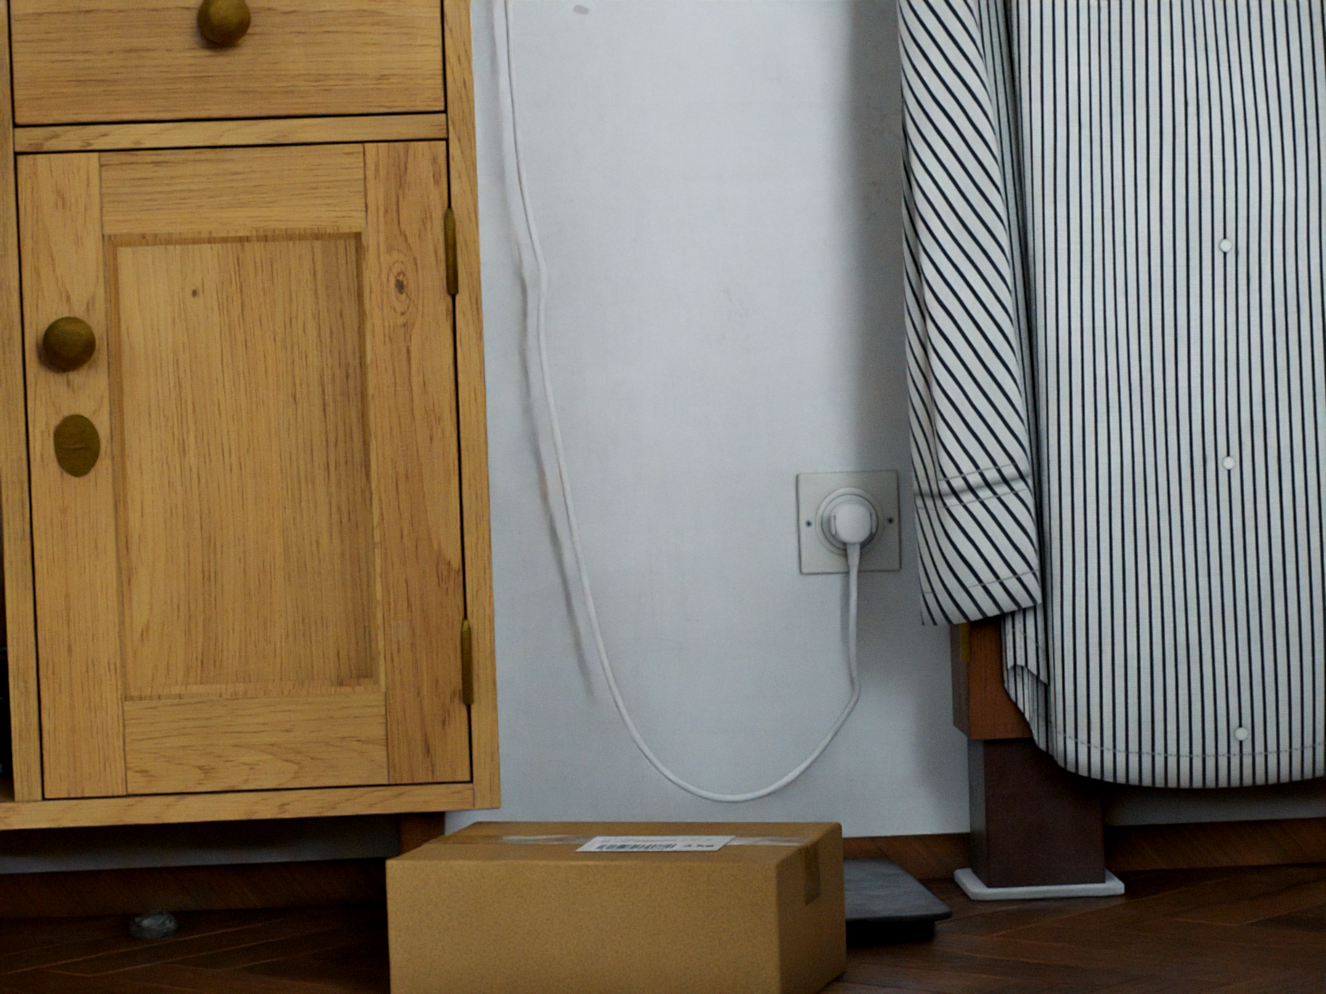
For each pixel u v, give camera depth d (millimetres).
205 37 2861
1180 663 3091
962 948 2935
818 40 3253
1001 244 3061
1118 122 3075
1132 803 3299
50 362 2867
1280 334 3101
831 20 3253
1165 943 2924
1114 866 3283
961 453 3070
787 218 3259
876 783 3286
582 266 3252
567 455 3259
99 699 2881
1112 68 3071
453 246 2873
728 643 3274
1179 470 3095
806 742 3282
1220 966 2821
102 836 3254
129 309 2876
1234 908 3073
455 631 2892
